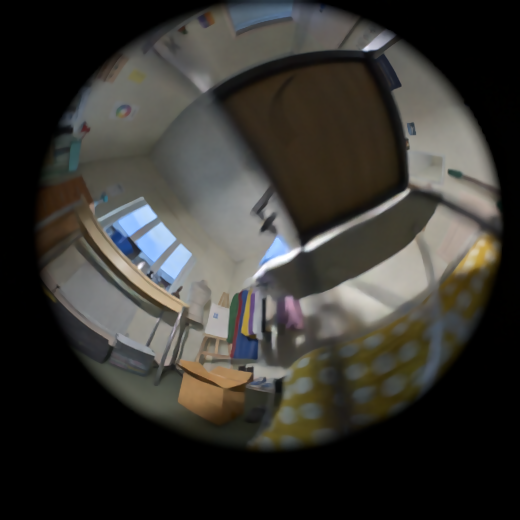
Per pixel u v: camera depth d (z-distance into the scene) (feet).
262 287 1.611
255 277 1.428
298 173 0.816
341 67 0.273
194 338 3.520
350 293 3.708
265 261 1.387
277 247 1.677
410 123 1.239
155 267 4.223
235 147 5.649
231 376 1.330
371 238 1.086
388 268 3.325
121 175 3.134
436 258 1.758
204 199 7.302
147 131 3.351
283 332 3.254
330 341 0.303
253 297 4.149
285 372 2.142
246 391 1.387
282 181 0.852
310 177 0.828
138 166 4.287
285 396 0.485
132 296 2.201
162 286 2.473
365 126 0.550
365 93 0.374
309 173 0.812
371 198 0.886
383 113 0.434
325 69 0.319
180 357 2.250
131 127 2.210
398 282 2.617
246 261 9.771
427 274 1.803
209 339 4.116
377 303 2.675
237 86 0.414
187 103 3.620
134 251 2.721
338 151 0.702
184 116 4.211
